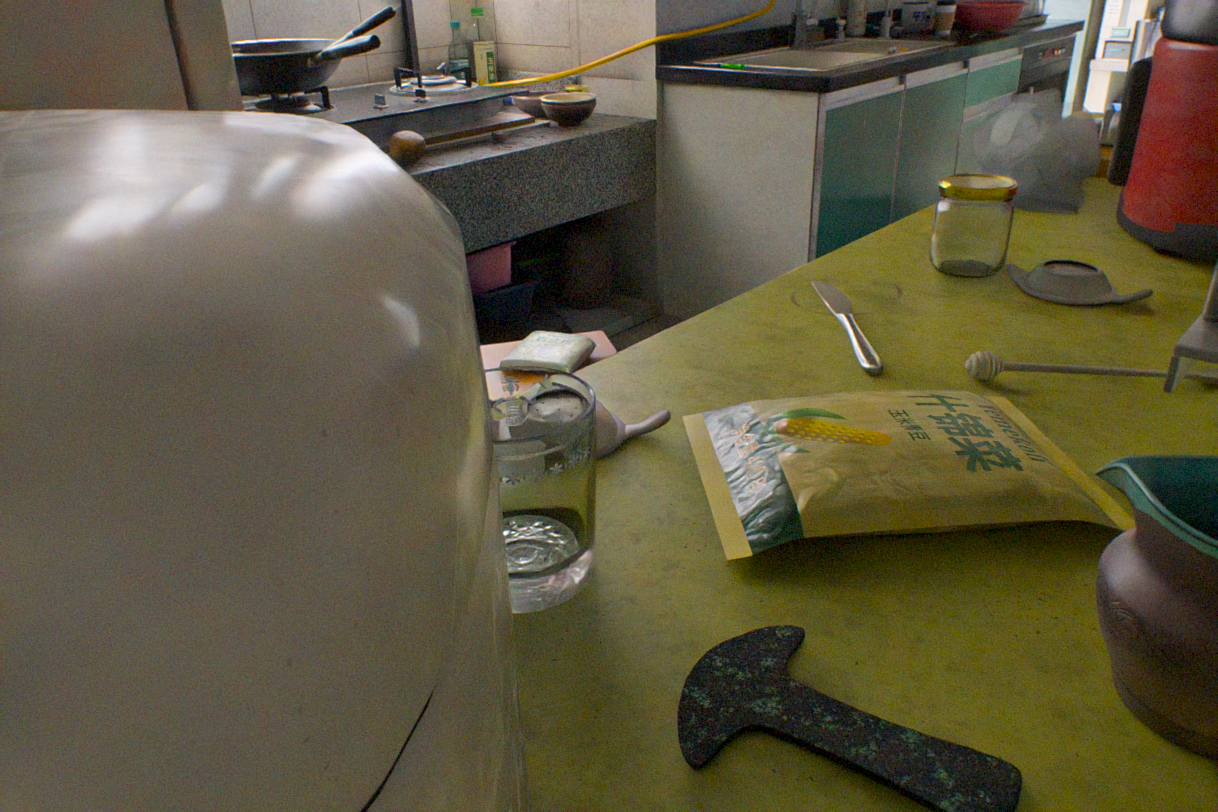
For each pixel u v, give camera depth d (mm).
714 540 494
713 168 2568
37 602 97
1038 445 556
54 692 95
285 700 121
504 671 233
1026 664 403
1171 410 613
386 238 186
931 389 652
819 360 702
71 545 101
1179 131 848
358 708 136
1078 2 5066
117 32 450
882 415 544
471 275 2540
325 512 125
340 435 134
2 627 94
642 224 2787
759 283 2600
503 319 2628
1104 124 987
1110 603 359
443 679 177
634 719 381
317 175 196
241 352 129
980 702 384
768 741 368
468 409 198
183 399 118
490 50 2863
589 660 413
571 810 341
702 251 2698
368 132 2203
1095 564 465
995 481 485
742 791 347
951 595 447
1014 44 3018
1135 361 684
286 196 179
